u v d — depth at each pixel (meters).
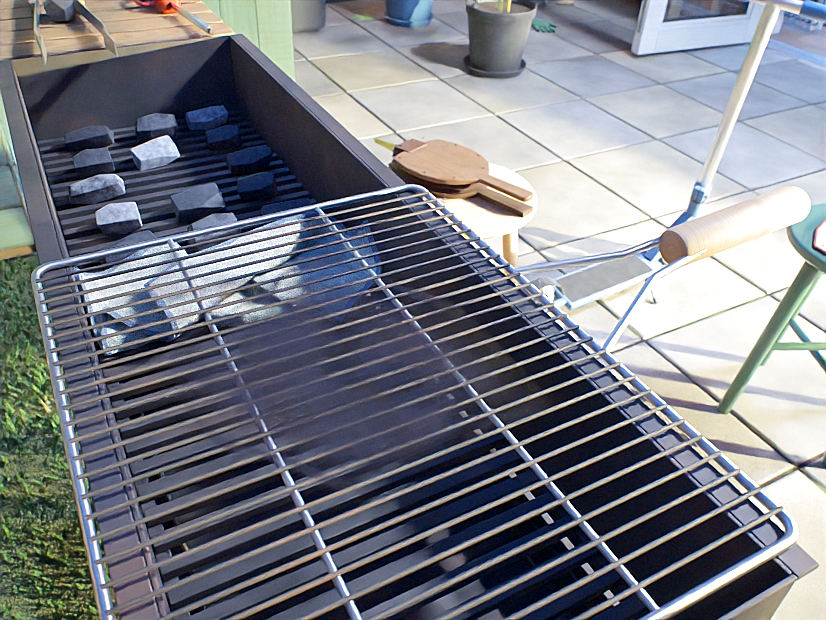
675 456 0.394
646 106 3.074
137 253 0.679
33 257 2.001
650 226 2.264
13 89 0.777
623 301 1.936
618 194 2.430
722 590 0.382
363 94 3.064
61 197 0.799
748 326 1.869
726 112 1.719
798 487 1.450
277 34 2.446
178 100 0.970
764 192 2.480
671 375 1.706
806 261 1.336
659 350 1.781
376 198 0.658
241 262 0.622
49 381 1.614
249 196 0.796
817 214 1.430
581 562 0.457
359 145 0.697
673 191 2.458
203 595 0.431
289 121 0.824
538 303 1.805
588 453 0.461
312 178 0.805
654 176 2.544
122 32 0.965
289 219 0.673
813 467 1.493
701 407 1.623
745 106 3.116
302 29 3.673
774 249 2.179
